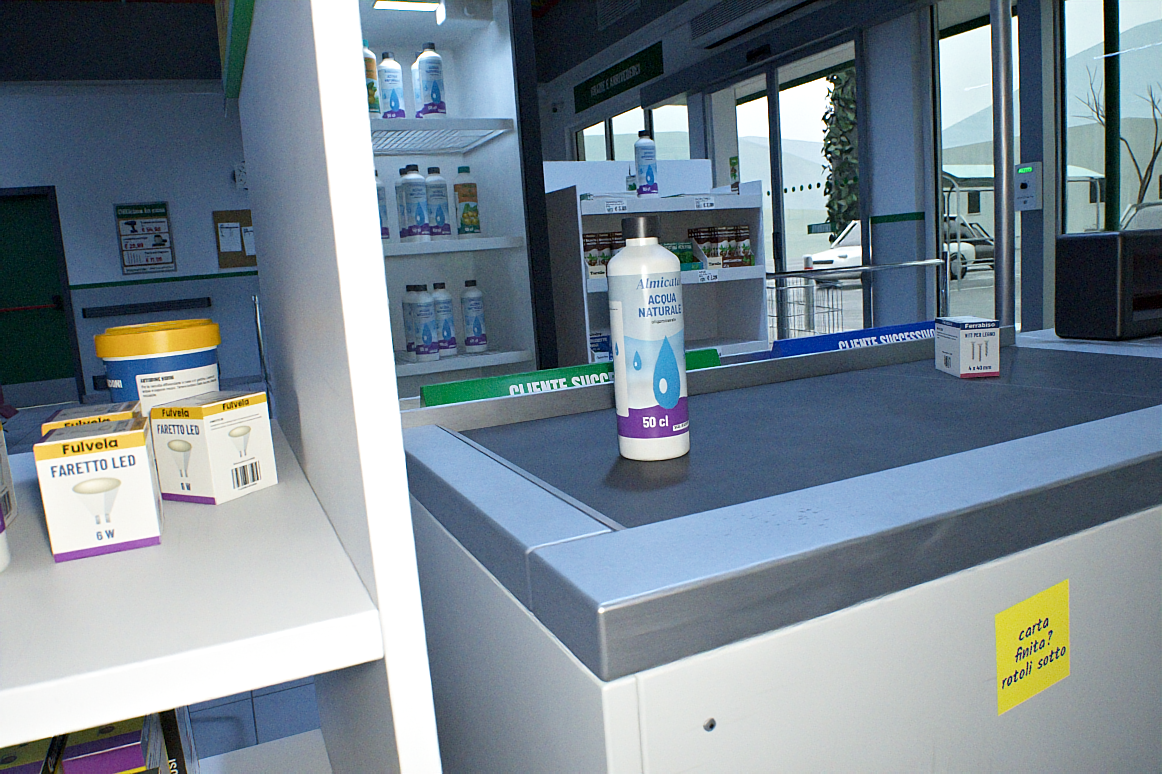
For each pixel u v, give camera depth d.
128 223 8.183
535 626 0.486
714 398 1.006
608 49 8.405
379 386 0.330
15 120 7.655
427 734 0.356
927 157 5.037
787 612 0.447
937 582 0.496
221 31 0.703
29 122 7.708
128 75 8.025
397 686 0.347
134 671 0.303
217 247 8.559
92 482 0.427
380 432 0.333
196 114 8.334
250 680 0.321
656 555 0.459
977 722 0.528
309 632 0.329
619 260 0.702
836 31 5.259
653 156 2.455
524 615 0.503
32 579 0.401
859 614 0.470
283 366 0.656
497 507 0.573
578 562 0.457
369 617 0.339
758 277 2.604
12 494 0.522
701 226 2.824
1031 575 0.534
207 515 0.499
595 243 2.396
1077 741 0.581
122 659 0.307
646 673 0.414
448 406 0.912
